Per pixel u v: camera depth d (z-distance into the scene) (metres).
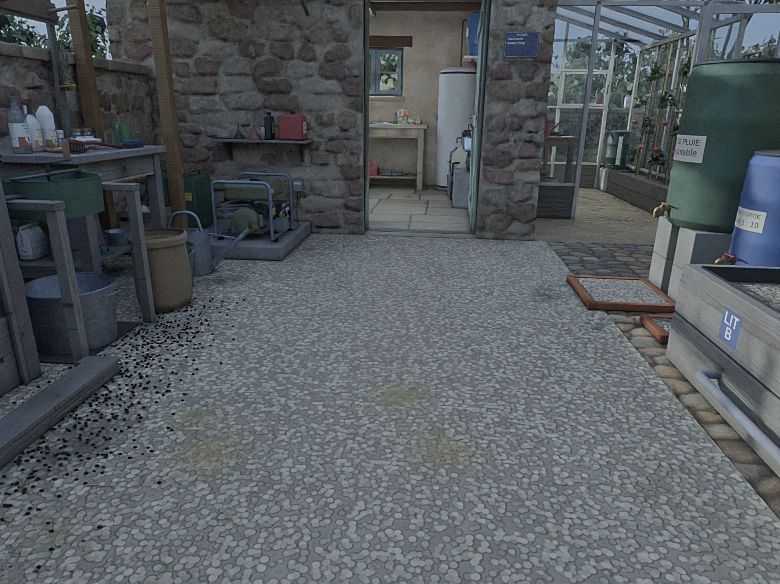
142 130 4.526
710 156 2.844
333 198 4.792
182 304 2.956
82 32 3.540
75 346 2.209
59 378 2.038
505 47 4.267
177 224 3.900
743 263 2.559
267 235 4.272
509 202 4.672
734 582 1.283
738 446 1.814
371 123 7.401
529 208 4.658
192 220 4.318
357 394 2.105
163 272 2.813
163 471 1.633
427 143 8.028
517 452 1.762
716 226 2.905
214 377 2.217
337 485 1.594
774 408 1.685
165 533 1.400
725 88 2.733
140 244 2.633
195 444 1.766
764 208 2.442
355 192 4.747
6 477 1.594
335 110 4.550
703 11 5.061
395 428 1.875
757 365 1.781
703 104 2.835
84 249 2.854
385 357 2.428
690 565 1.330
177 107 4.630
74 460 1.676
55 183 2.155
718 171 2.834
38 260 3.014
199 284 3.388
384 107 7.912
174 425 1.870
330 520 1.457
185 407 1.987
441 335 2.683
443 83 7.286
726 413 1.953
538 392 2.148
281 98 4.524
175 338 2.573
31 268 2.922
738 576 1.300
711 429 1.920
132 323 2.735
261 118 4.603
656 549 1.377
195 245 3.496
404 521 1.456
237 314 2.905
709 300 2.104
